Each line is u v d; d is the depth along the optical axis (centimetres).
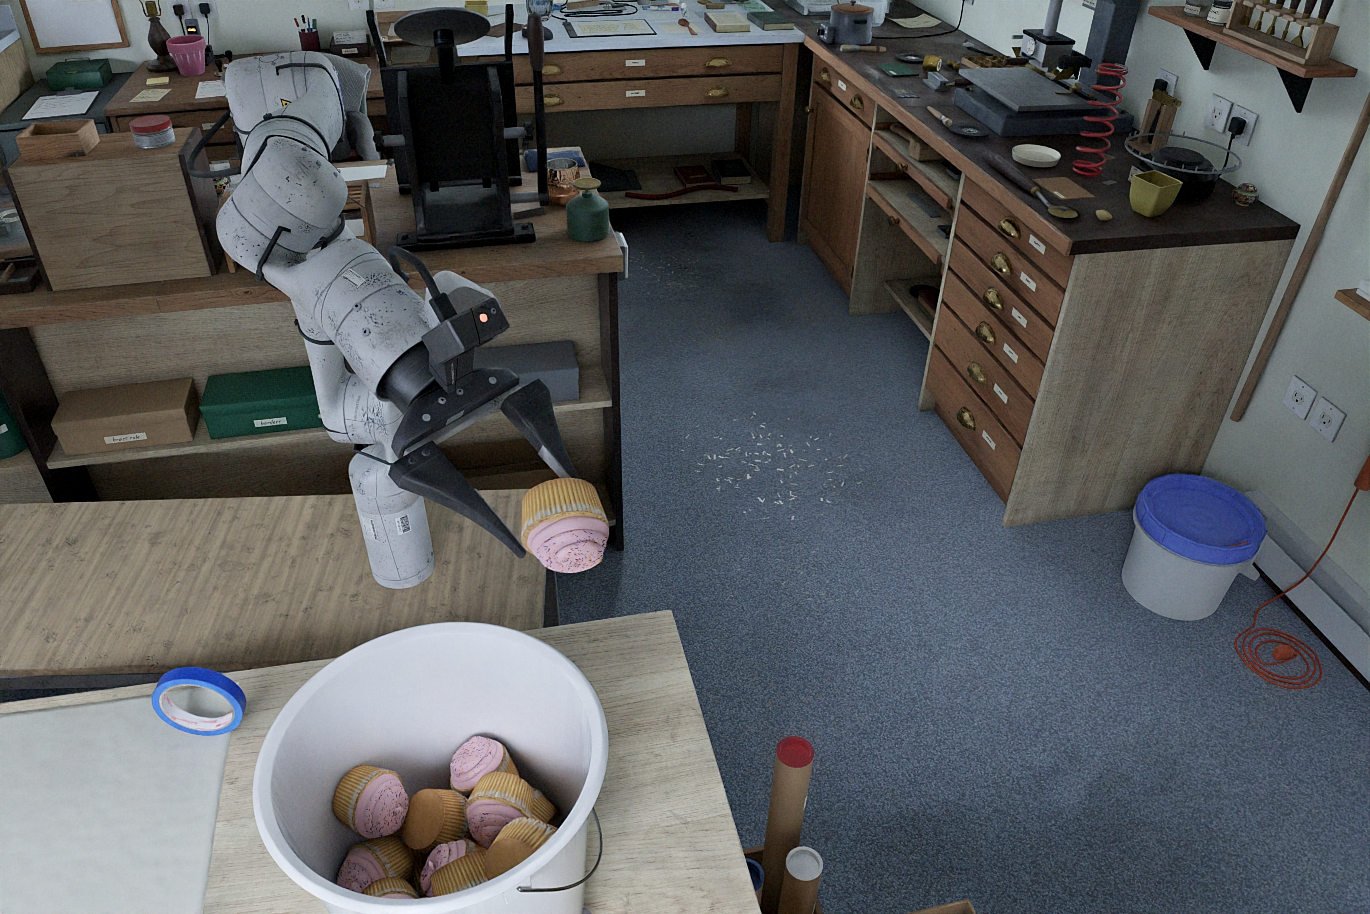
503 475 243.5
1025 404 256.7
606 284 220.2
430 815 87.2
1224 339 251.0
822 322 368.6
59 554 145.2
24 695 220.1
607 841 99.6
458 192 226.7
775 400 325.3
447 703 92.1
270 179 70.6
